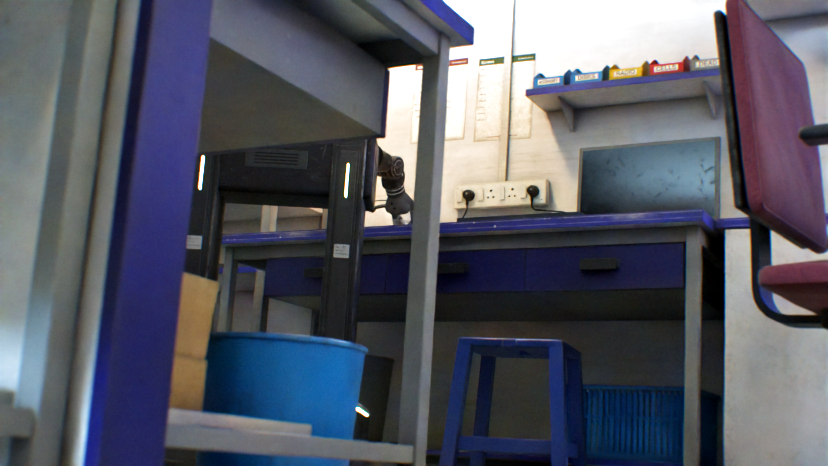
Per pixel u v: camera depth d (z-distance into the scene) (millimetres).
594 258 2725
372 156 2609
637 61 3480
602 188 3290
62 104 1007
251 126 1692
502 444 2666
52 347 954
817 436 2475
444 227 2939
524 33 3703
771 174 1910
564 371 2675
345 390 1512
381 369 3420
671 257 2663
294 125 1672
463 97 3762
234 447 1179
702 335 3190
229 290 3298
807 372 2516
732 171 1924
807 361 2521
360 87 1644
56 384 956
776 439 2517
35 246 1043
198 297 1373
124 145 1011
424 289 1582
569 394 2888
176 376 1342
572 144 3527
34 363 951
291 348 1467
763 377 2562
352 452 1391
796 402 2513
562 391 2644
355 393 1541
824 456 2458
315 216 3955
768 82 2011
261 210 3916
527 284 2832
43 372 945
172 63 1053
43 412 941
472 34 1715
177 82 1058
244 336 1471
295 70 1493
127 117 1017
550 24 3662
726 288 2650
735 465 2548
